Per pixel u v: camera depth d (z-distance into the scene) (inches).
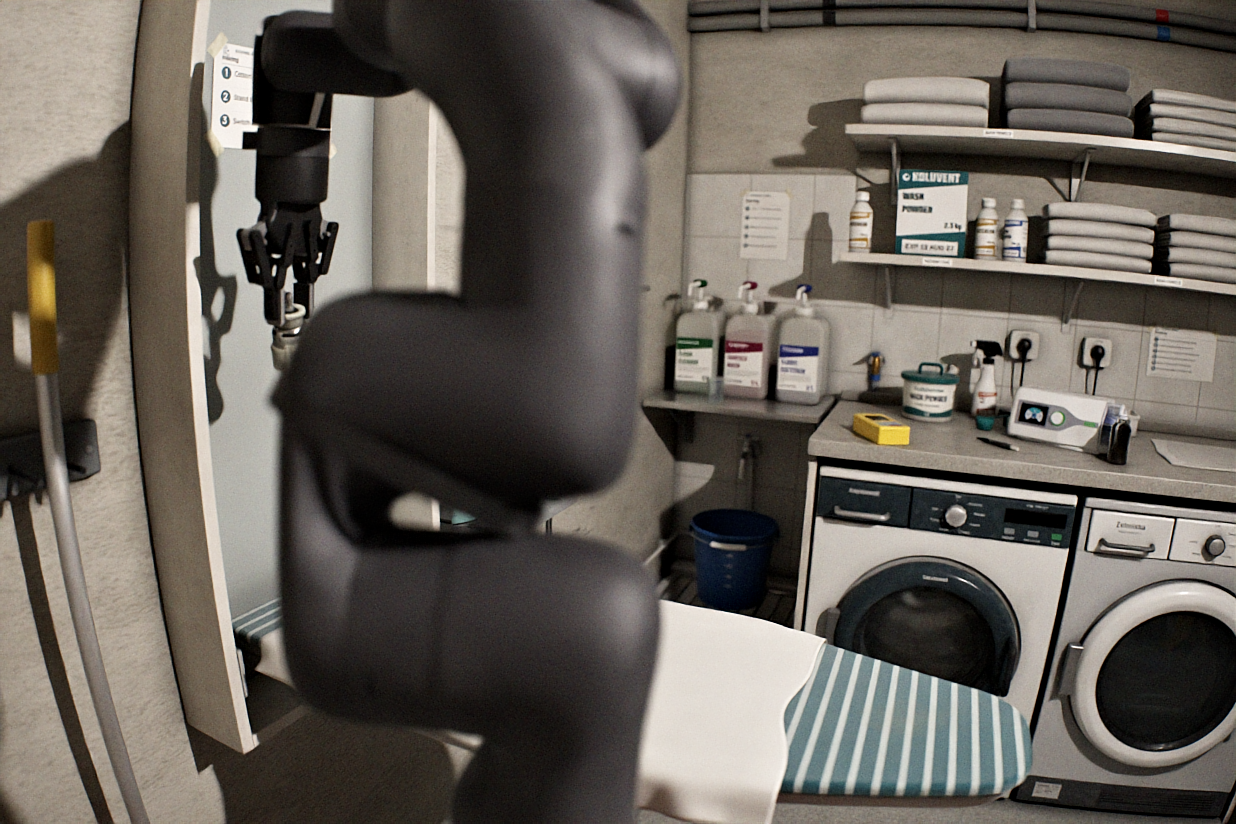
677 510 103.65
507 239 11.89
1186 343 75.27
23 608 25.24
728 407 83.53
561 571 12.25
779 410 82.63
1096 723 62.43
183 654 32.46
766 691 30.38
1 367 23.92
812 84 87.29
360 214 42.34
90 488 28.46
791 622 95.81
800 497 96.65
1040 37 75.93
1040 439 69.45
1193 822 60.67
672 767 25.27
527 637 11.63
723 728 27.80
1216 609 56.54
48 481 23.51
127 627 30.47
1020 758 25.17
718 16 89.95
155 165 27.55
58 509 23.75
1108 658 61.94
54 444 23.38
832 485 70.53
